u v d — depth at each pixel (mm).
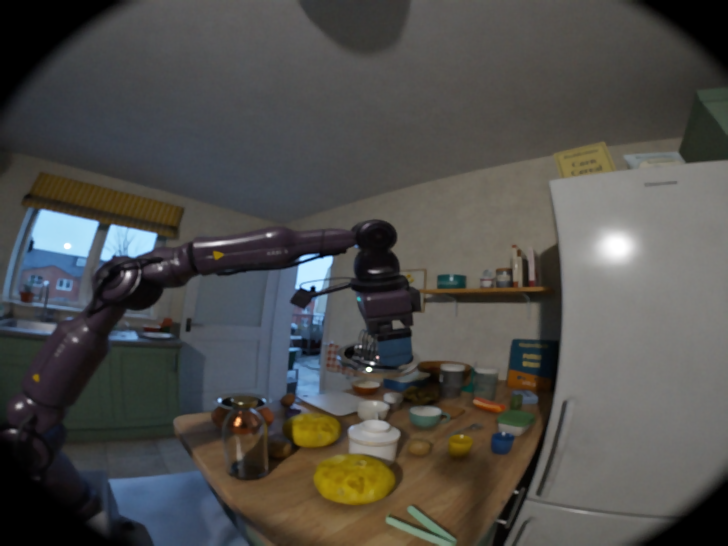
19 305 1001
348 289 1982
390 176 1710
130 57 542
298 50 678
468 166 1496
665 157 589
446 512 267
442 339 1440
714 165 357
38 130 775
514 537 406
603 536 278
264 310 2522
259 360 2409
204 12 431
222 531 262
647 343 429
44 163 1098
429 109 1019
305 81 854
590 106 802
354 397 839
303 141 1319
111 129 981
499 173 1434
